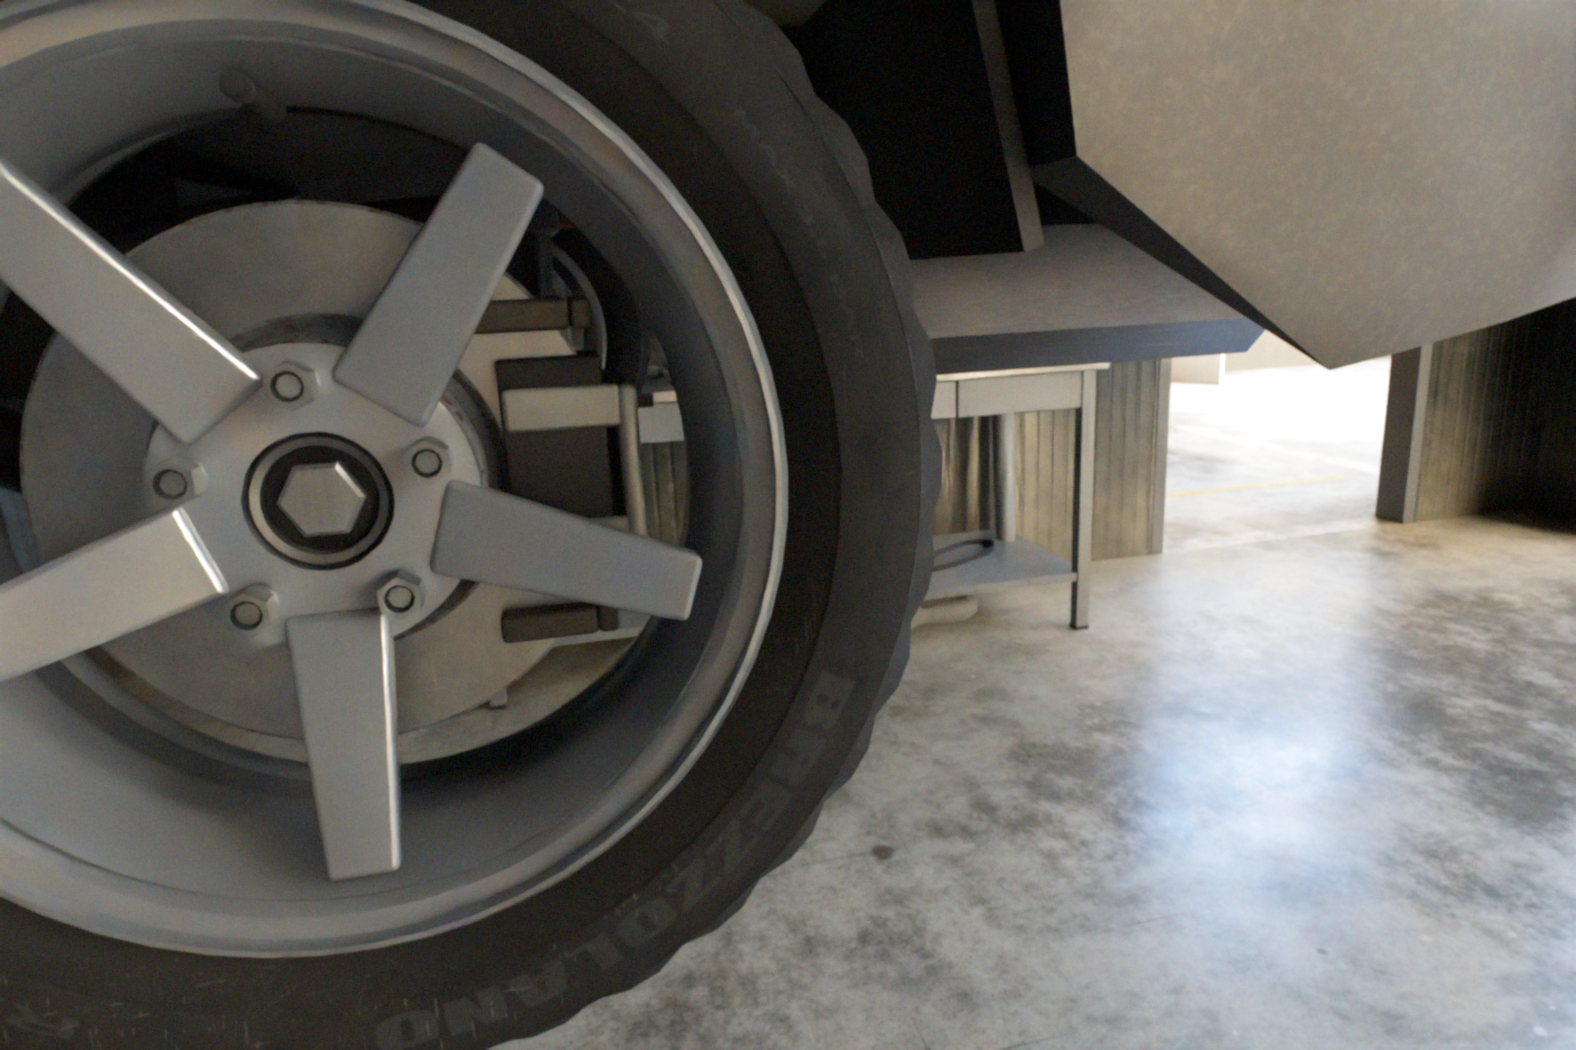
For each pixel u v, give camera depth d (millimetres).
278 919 484
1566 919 1803
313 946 485
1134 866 2022
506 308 490
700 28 424
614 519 519
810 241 454
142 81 415
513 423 495
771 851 519
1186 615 3414
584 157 445
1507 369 4336
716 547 512
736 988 1731
